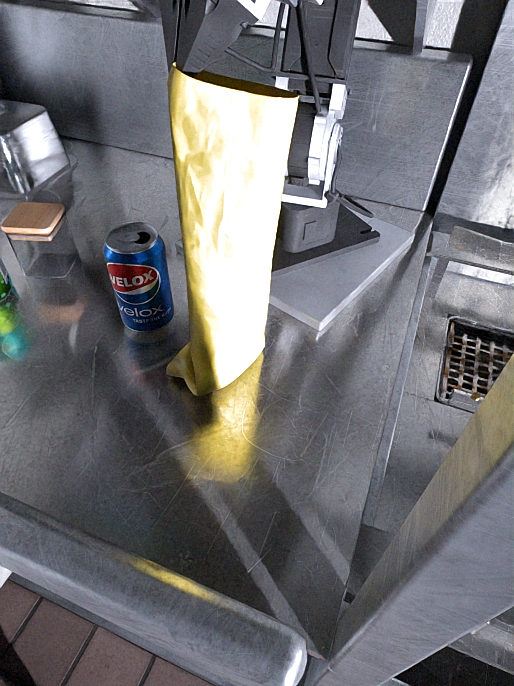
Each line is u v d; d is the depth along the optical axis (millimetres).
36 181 768
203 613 285
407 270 637
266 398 476
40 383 483
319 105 496
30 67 840
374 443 442
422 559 148
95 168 829
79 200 748
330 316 550
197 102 316
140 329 524
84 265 627
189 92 315
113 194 765
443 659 404
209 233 367
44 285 595
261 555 367
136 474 413
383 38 661
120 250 454
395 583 175
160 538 374
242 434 445
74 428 445
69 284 598
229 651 274
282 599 345
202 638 278
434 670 398
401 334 548
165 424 451
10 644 1039
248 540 375
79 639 1047
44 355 511
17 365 499
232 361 435
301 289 576
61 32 770
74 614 1082
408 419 581
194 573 356
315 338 539
